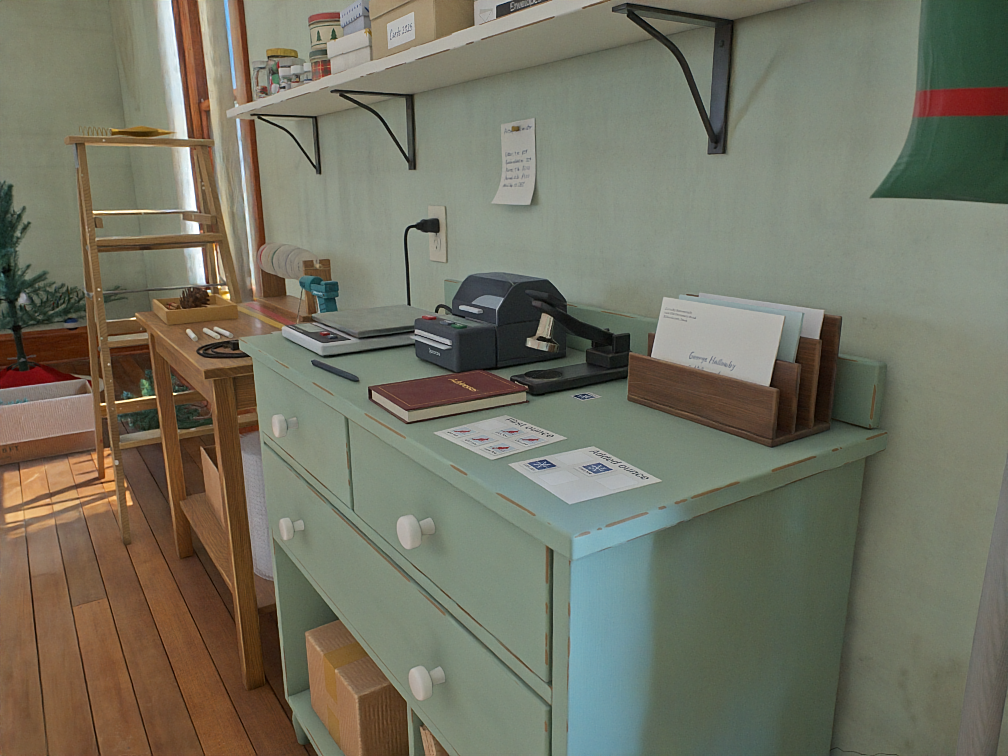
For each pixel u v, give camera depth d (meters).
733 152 0.897
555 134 1.170
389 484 0.832
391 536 0.850
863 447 0.732
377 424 0.804
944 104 0.378
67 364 4.582
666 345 0.835
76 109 4.428
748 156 0.880
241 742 1.445
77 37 4.359
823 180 0.806
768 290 0.885
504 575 0.647
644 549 0.611
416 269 1.637
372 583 0.926
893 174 0.407
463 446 0.718
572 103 1.126
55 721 1.510
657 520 0.582
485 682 0.708
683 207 0.975
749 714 0.756
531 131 1.218
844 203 0.790
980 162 0.375
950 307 0.717
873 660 0.844
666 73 0.965
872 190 0.763
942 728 0.788
